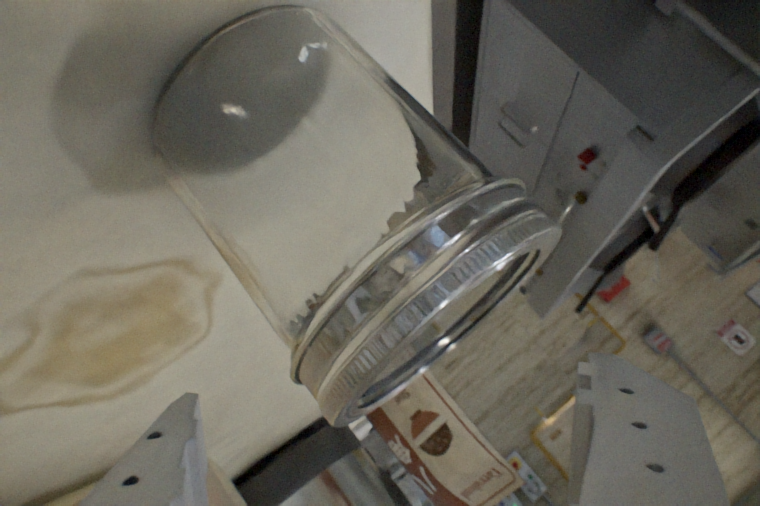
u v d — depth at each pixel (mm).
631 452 80
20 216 156
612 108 1548
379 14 190
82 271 190
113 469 81
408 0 194
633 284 4293
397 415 587
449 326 165
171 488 77
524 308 4293
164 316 246
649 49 1548
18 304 182
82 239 178
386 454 1632
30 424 243
